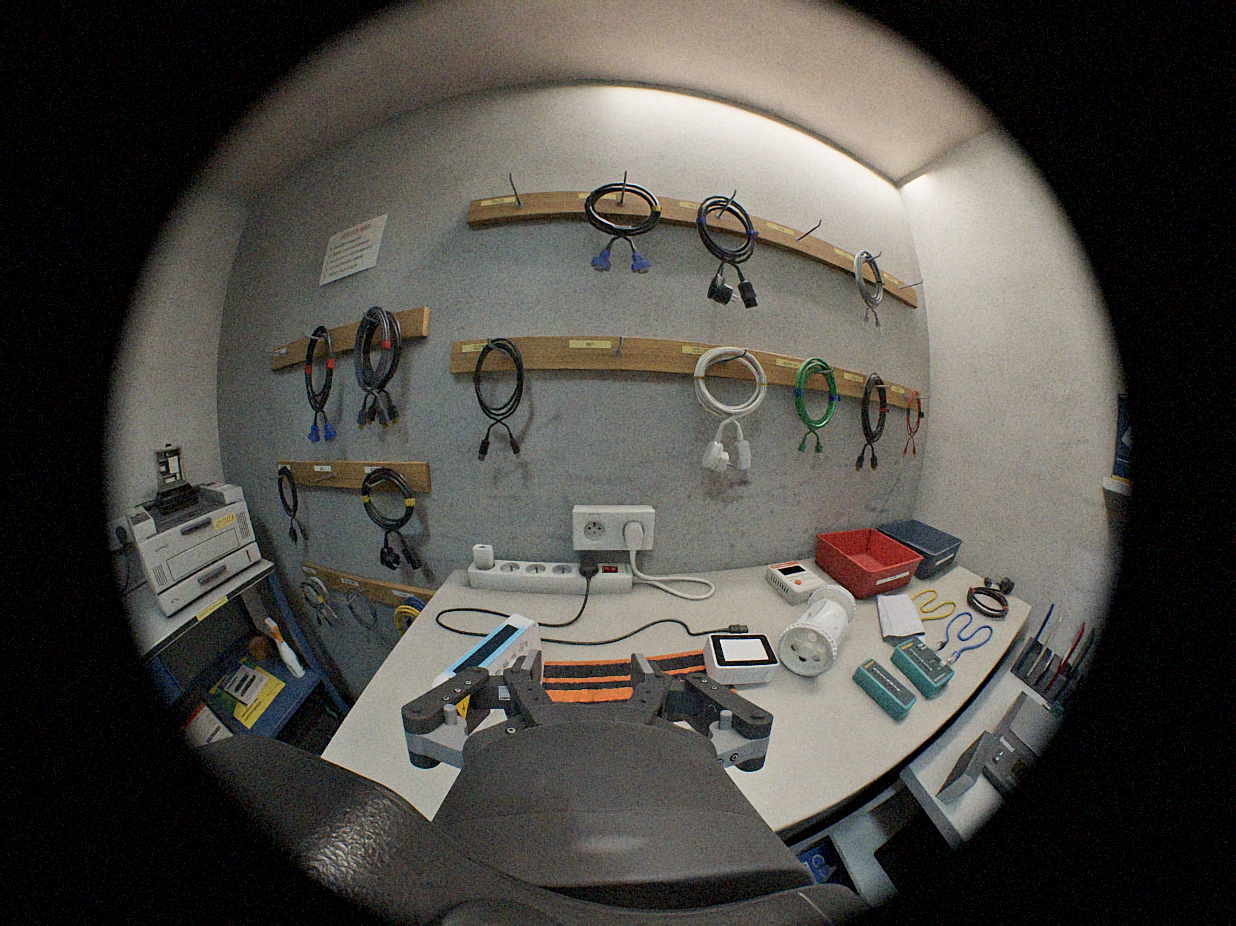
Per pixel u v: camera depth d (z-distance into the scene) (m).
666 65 0.283
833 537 0.592
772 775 0.164
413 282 0.444
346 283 0.419
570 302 0.485
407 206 0.398
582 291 0.482
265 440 0.460
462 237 0.435
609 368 0.493
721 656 0.315
